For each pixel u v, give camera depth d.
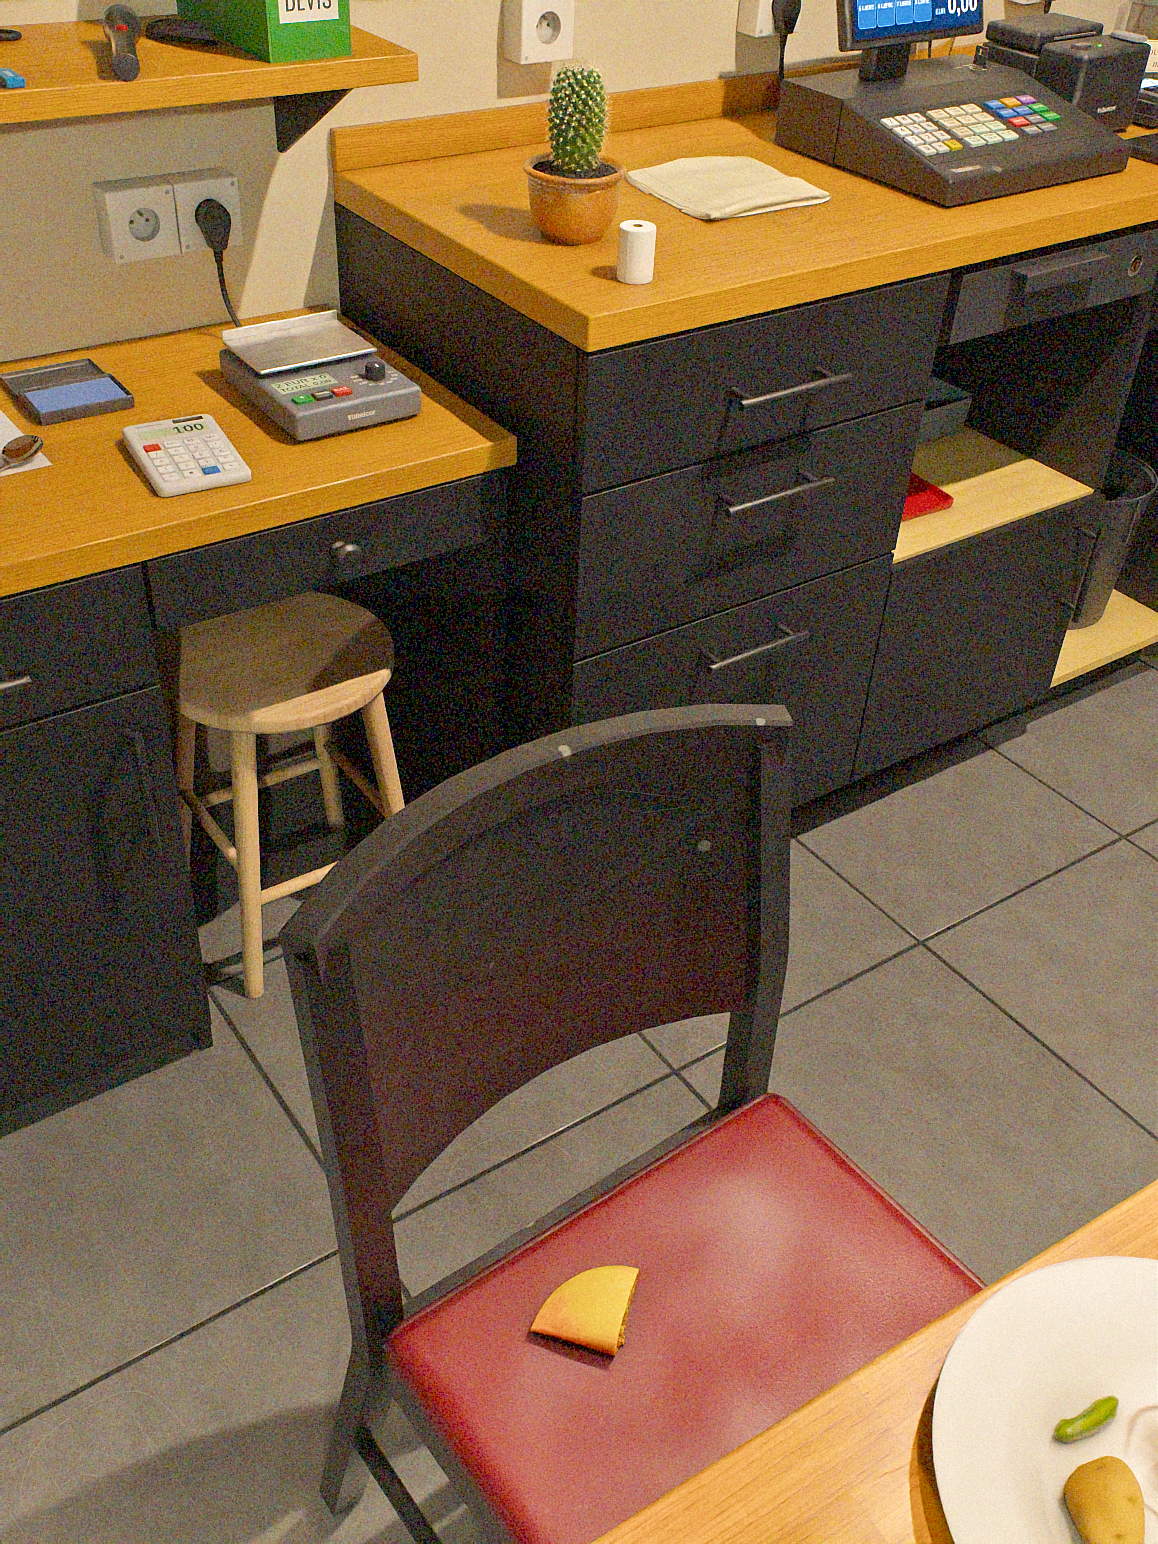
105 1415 1.555
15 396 1.703
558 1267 1.187
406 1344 1.135
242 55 1.561
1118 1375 0.814
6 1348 1.611
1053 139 1.980
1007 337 2.342
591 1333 1.115
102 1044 1.814
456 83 1.944
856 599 2.058
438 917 1.080
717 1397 1.098
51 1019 1.746
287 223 1.909
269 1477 1.510
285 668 1.878
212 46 1.586
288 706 1.812
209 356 1.834
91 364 1.787
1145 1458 0.778
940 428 2.410
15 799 1.558
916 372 1.877
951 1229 1.779
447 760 2.102
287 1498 1.494
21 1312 1.645
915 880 2.282
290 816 2.343
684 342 1.626
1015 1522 0.735
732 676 1.987
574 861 1.159
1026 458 2.377
